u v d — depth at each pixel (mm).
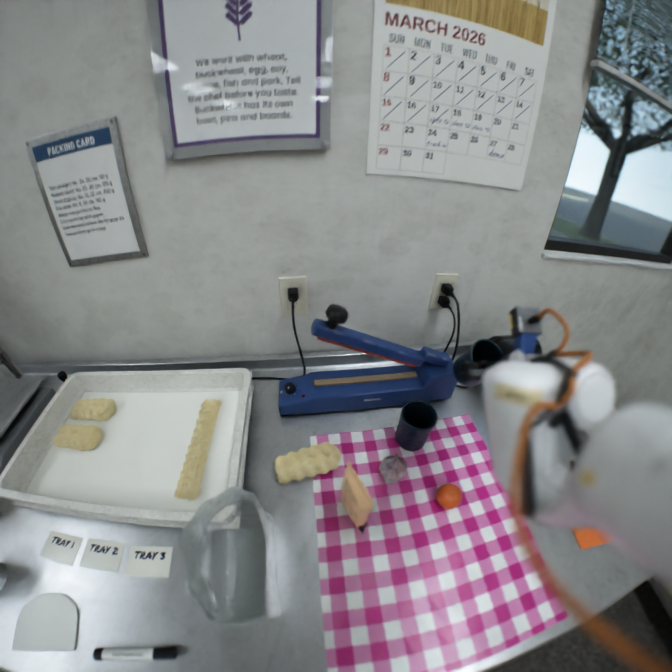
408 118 483
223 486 493
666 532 62
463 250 680
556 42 384
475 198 599
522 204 615
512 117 485
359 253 656
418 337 838
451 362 678
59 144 395
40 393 556
